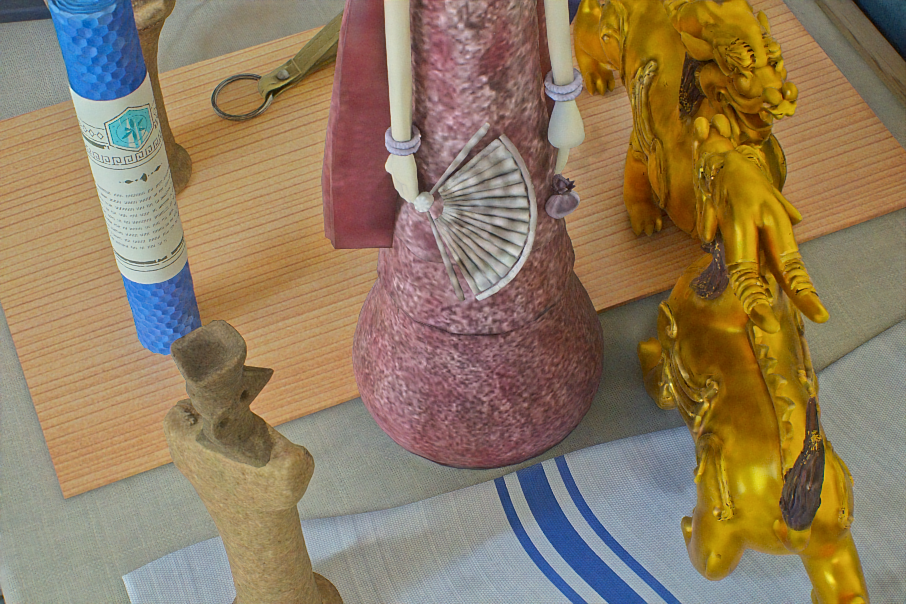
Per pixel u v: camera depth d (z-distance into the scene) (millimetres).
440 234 655
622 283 805
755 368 673
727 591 702
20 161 865
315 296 804
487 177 625
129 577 714
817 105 876
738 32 710
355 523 727
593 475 739
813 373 707
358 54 603
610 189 843
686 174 762
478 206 632
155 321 765
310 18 932
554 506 730
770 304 662
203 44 920
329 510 734
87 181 855
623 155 857
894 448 745
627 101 881
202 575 713
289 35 924
